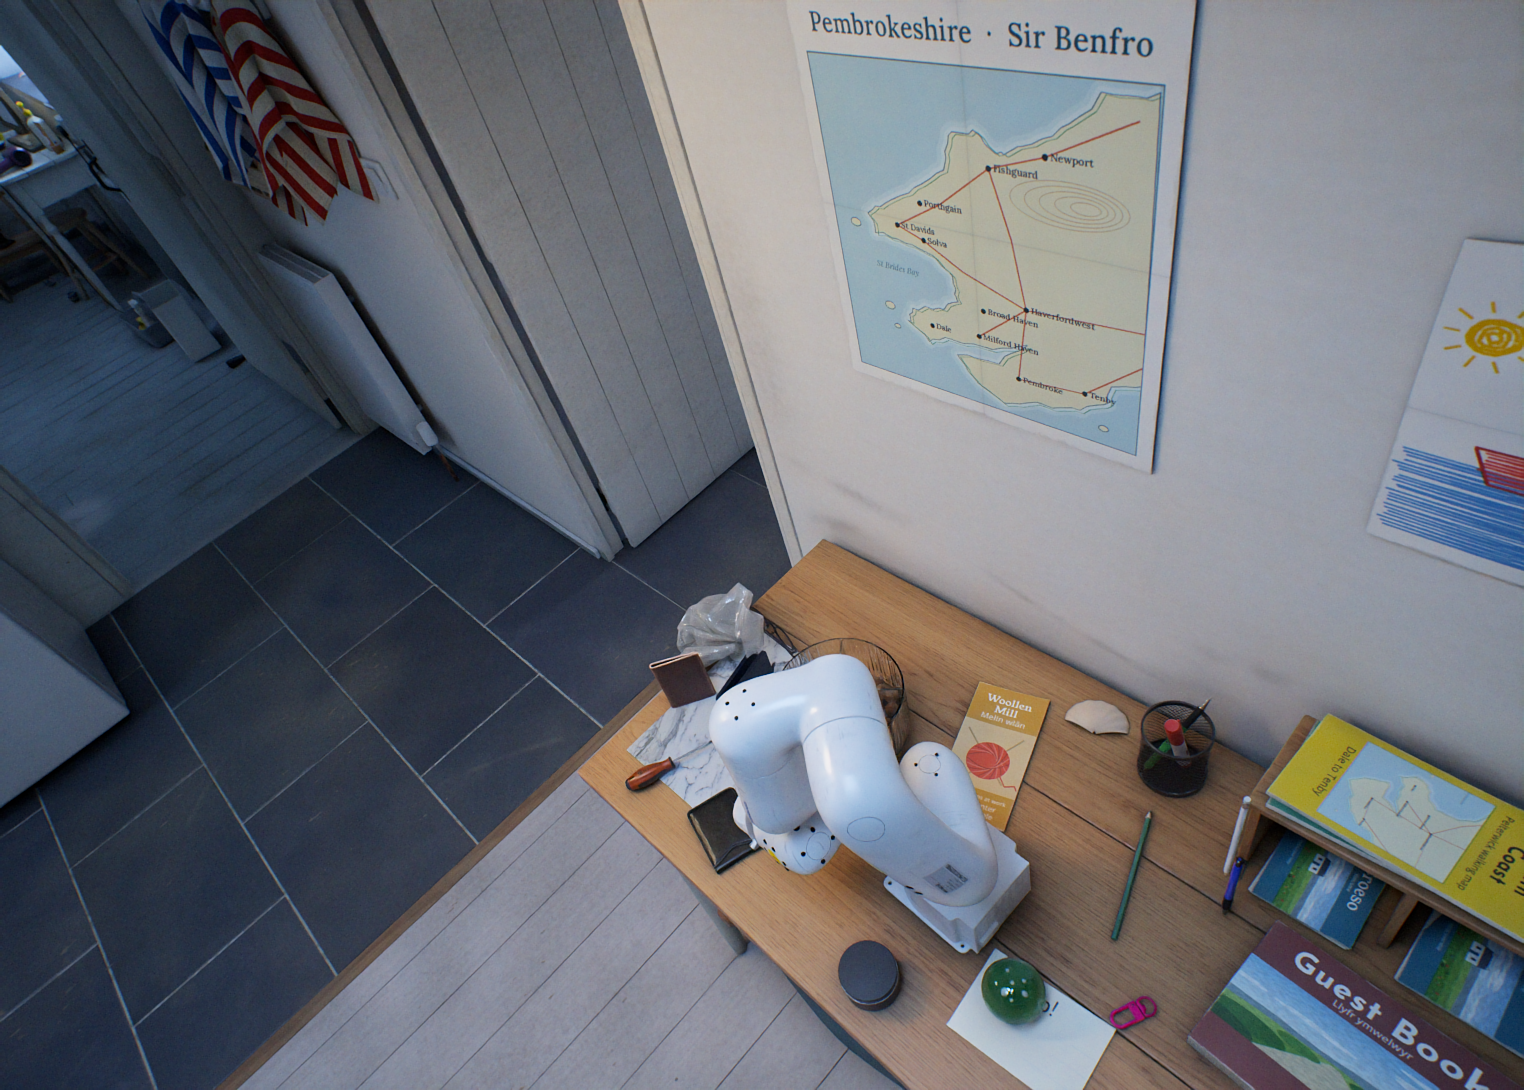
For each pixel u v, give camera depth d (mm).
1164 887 1108
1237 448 911
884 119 950
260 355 3888
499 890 2158
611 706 2442
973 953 1110
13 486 2935
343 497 3399
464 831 2293
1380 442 801
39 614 2802
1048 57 783
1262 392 851
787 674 870
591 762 1428
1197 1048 984
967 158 908
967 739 1296
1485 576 814
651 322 2522
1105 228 850
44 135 4631
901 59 889
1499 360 690
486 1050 1917
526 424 2503
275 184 2033
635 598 2692
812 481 1562
